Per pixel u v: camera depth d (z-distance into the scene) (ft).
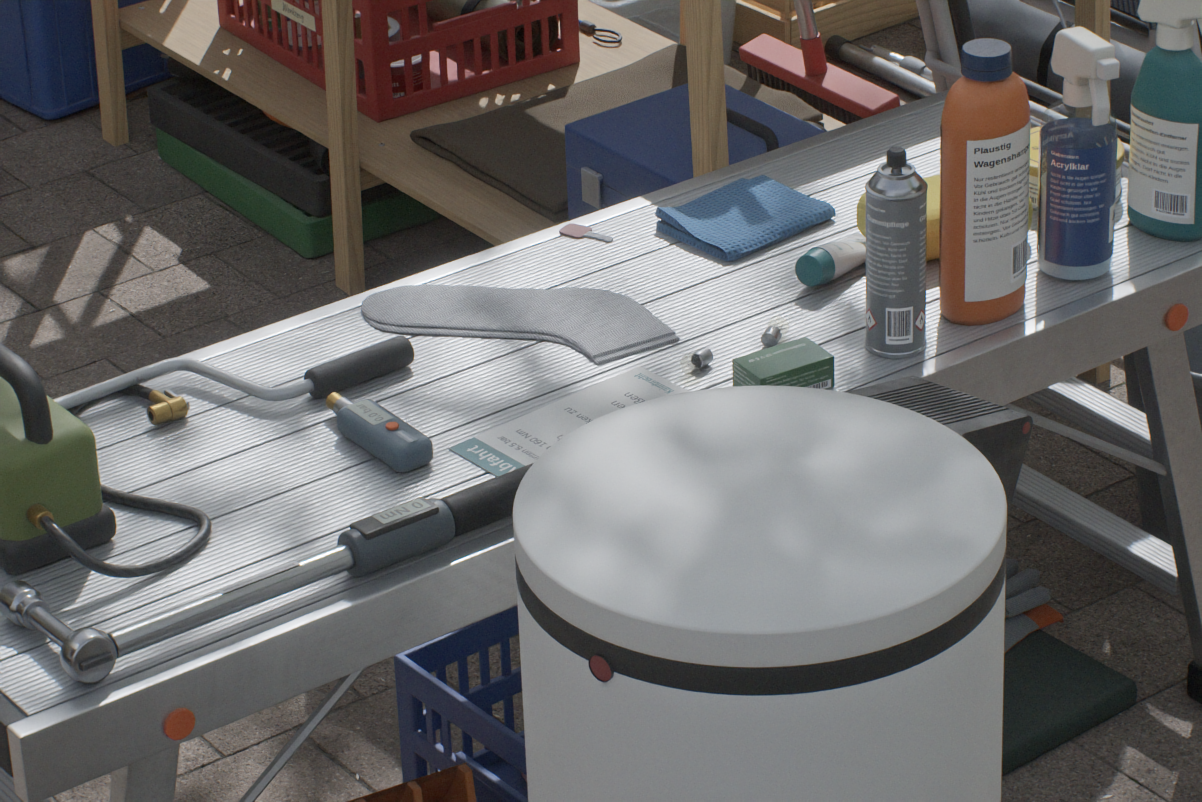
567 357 10.166
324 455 9.709
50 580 9.186
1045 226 10.423
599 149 13.019
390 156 14.003
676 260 10.695
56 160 15.511
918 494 8.114
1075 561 12.235
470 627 10.951
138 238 14.782
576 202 13.256
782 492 8.128
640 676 7.825
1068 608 11.974
